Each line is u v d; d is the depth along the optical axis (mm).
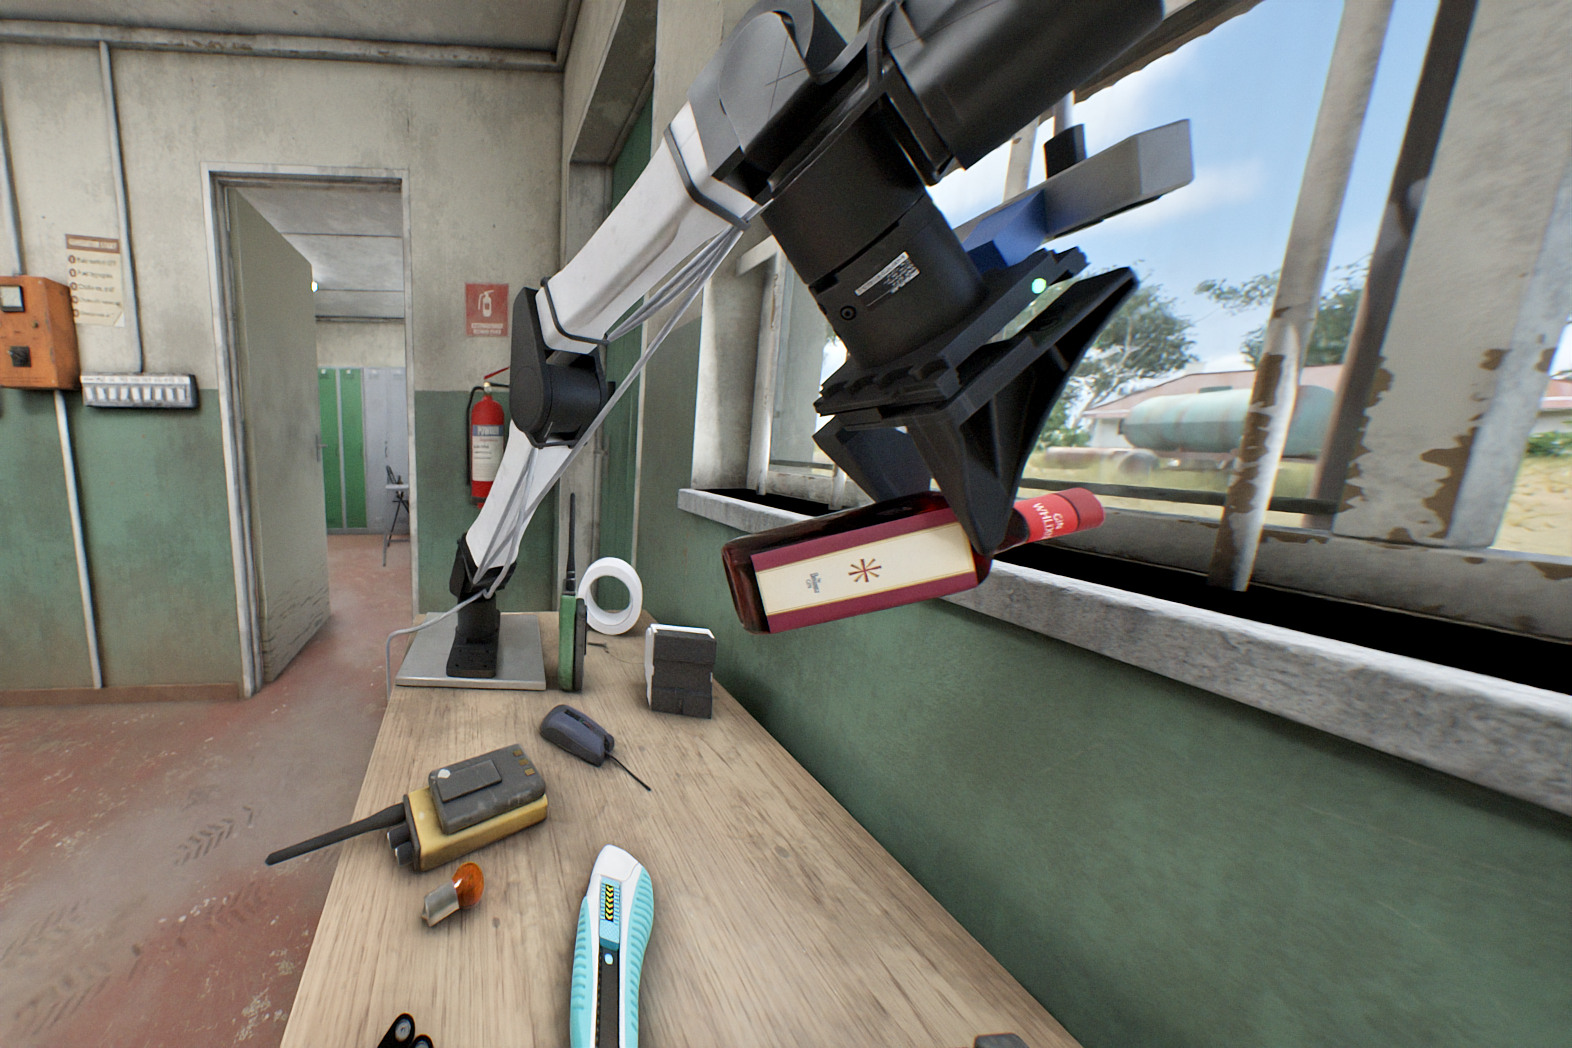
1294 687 176
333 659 2265
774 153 236
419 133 1655
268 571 2007
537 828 353
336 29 1531
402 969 259
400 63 1613
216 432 1762
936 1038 230
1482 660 163
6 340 1568
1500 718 141
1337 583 225
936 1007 243
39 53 1545
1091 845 250
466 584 596
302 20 1499
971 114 172
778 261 555
